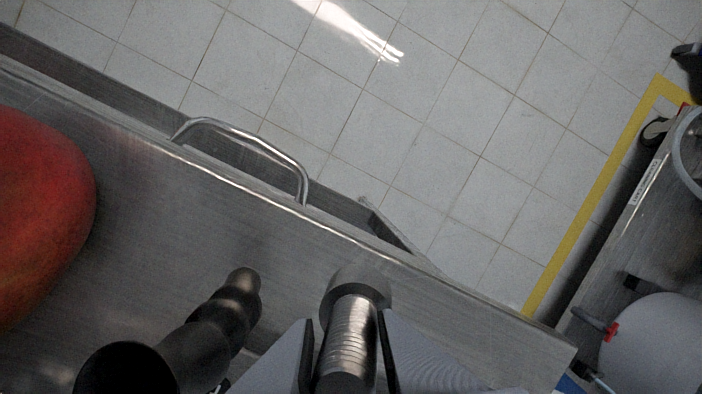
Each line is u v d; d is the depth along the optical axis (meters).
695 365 0.900
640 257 1.156
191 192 0.275
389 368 0.114
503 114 1.194
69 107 0.255
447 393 0.095
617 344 1.071
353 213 0.948
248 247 0.287
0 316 0.187
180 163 0.271
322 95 1.109
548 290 1.319
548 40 1.173
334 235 0.295
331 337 0.132
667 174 1.121
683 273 1.188
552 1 1.155
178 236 0.279
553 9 1.159
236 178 0.288
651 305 1.073
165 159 0.269
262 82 1.081
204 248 0.283
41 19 0.983
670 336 0.971
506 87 1.180
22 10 0.976
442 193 1.209
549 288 1.319
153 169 0.269
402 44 1.116
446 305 0.318
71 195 0.205
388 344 0.125
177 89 1.054
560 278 1.318
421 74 1.138
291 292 0.298
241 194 0.280
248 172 0.897
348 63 1.104
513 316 0.330
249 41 1.059
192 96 1.062
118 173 0.266
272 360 0.118
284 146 1.118
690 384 0.891
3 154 0.181
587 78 1.211
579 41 1.187
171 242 0.279
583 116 1.231
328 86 1.107
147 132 0.285
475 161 1.206
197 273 0.285
